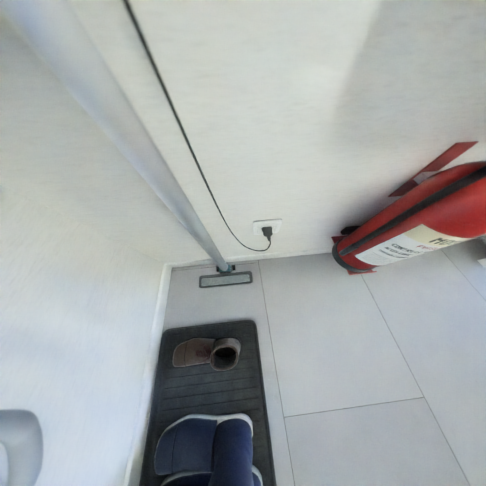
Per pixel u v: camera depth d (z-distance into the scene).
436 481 0.416
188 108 0.174
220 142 0.213
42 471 0.249
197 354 0.507
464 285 0.687
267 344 0.579
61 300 0.301
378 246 0.371
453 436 0.457
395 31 0.137
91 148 0.203
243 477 0.305
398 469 0.427
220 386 0.515
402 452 0.442
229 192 0.308
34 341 0.257
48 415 0.264
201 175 0.241
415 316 0.624
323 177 0.296
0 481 0.210
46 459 0.255
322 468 0.429
